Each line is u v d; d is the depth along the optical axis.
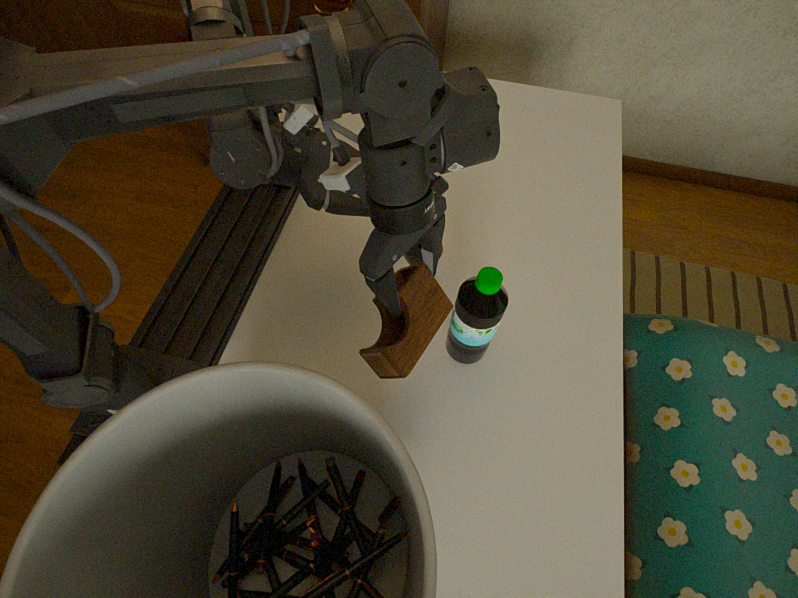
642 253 1.642
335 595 0.510
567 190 0.834
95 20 1.614
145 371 0.551
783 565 0.670
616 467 0.589
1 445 1.282
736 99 1.516
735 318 1.516
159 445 0.358
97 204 1.734
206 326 0.642
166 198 1.754
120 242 1.645
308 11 1.149
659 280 1.588
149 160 1.856
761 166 1.703
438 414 0.621
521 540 0.545
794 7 1.264
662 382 0.822
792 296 1.559
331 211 0.526
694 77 1.490
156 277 1.571
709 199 1.791
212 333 0.634
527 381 0.647
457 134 0.336
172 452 0.380
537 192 0.830
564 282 0.732
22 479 1.237
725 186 1.805
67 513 0.294
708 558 0.662
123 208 1.725
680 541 0.686
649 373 0.847
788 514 0.706
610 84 1.579
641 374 0.860
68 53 0.242
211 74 0.246
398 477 0.364
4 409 1.333
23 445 1.282
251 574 0.519
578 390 0.641
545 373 0.653
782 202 1.788
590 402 0.633
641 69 1.510
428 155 0.349
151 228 1.679
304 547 0.516
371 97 0.279
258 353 0.663
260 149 0.439
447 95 0.301
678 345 0.837
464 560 0.534
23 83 0.225
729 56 1.410
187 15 0.462
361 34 0.264
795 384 0.808
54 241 1.643
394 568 0.524
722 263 1.635
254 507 0.554
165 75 0.218
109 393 0.470
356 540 0.506
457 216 0.799
